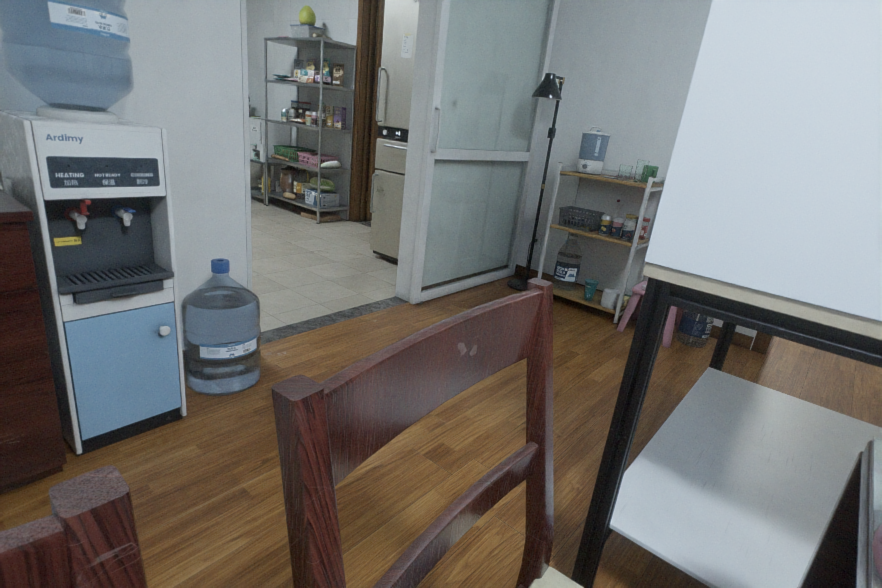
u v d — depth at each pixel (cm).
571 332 283.4
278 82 465.4
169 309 153.8
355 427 39.7
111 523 23.6
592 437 187.2
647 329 97.1
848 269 74.1
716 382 190.2
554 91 294.7
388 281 332.3
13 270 115.8
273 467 153.0
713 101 80.8
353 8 439.9
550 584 72.1
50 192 123.1
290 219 472.4
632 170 312.7
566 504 152.0
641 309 96.2
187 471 147.5
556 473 165.2
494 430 184.3
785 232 78.0
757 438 156.1
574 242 346.7
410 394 46.3
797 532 119.0
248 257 209.0
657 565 134.3
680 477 133.3
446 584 121.5
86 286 133.6
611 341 277.5
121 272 147.5
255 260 342.9
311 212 491.6
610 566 132.1
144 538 124.5
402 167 342.3
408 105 328.5
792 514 124.8
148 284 145.8
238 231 202.6
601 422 197.7
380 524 136.6
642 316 96.3
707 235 85.0
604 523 110.5
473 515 58.5
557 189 313.0
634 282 325.0
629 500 122.6
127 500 24.0
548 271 364.1
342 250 391.2
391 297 304.3
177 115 172.9
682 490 128.4
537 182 356.4
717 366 201.0
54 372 144.7
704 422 161.4
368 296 301.5
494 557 130.5
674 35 284.4
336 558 37.2
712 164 82.6
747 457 145.7
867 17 67.9
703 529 116.2
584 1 312.6
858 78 69.6
